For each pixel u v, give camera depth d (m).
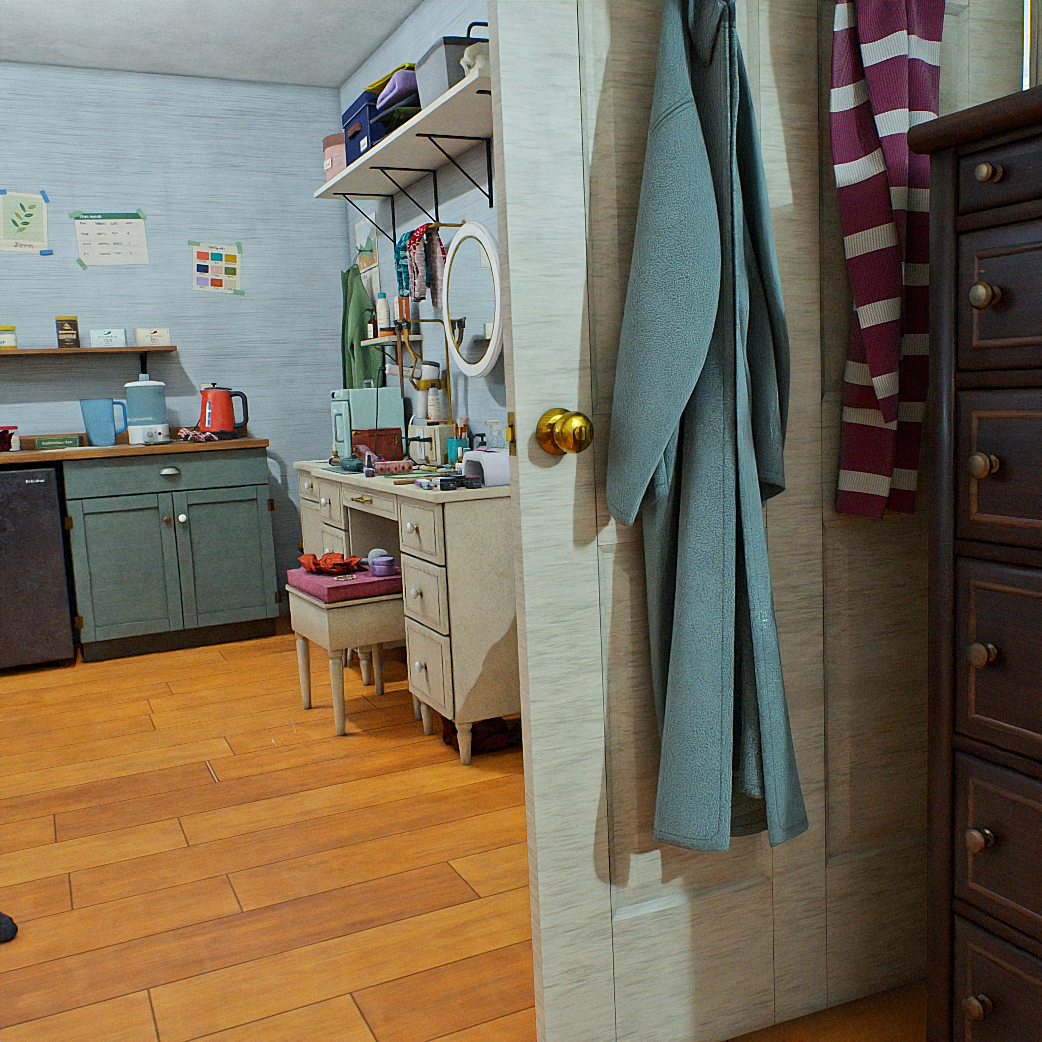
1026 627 1.216
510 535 2.826
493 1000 1.749
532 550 1.393
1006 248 1.188
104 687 3.824
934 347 1.294
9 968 1.921
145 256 4.537
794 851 1.607
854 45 1.409
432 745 3.029
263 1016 1.734
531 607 1.401
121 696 3.694
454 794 2.653
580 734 1.448
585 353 1.392
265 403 4.822
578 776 1.454
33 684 3.912
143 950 1.963
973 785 1.309
